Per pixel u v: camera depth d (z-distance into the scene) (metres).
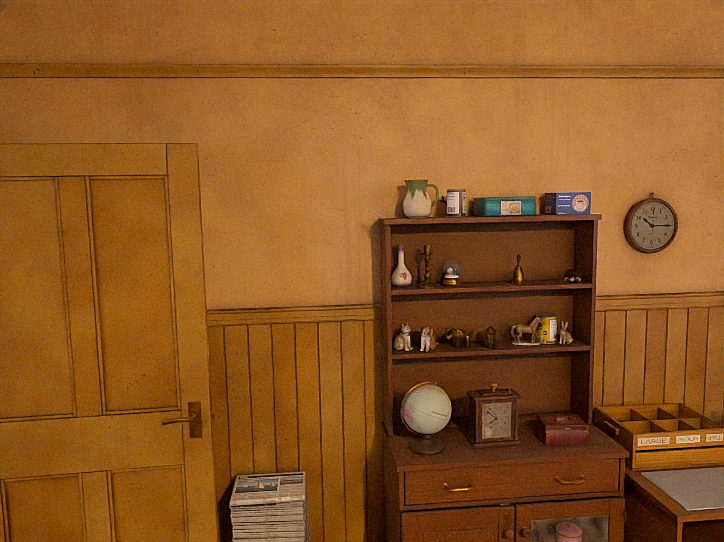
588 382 2.358
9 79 2.192
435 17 2.316
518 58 2.367
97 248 2.095
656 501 2.010
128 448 2.182
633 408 2.509
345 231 2.380
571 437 2.179
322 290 2.399
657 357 2.565
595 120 2.427
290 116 2.306
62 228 2.060
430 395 2.102
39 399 2.125
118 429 2.168
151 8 2.211
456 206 2.231
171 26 2.225
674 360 2.575
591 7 2.371
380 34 2.303
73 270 2.081
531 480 2.105
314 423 2.449
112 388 2.159
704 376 2.603
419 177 2.384
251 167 2.315
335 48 2.293
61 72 2.198
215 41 2.247
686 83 2.446
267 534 2.241
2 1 2.159
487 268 2.424
